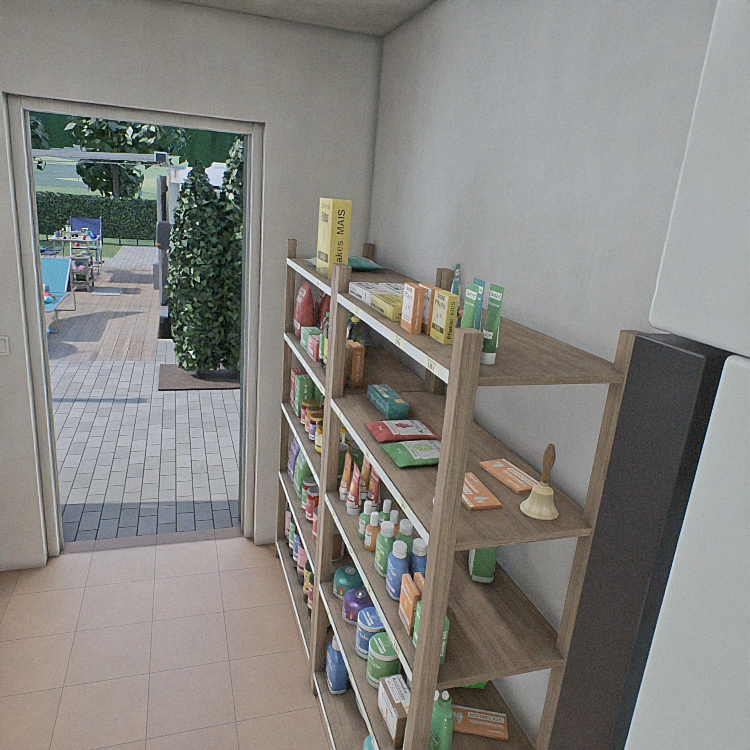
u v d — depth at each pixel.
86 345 6.593
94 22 2.291
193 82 2.452
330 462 1.992
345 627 1.916
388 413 1.759
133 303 8.969
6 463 2.677
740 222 0.242
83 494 3.543
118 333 7.203
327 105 2.635
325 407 1.997
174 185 8.563
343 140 2.700
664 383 0.281
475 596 1.547
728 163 0.247
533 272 1.542
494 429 1.744
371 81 2.661
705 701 0.261
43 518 2.853
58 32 2.266
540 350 1.294
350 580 2.030
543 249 1.498
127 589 2.762
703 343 0.265
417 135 2.263
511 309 1.646
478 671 1.299
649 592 0.295
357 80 2.642
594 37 1.305
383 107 2.626
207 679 2.299
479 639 1.395
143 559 2.988
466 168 1.887
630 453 0.303
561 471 1.441
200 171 5.245
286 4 2.266
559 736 0.364
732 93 0.244
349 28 2.522
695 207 0.263
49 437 2.796
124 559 2.975
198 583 2.844
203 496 3.634
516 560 1.641
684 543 0.271
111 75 2.358
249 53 2.482
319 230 2.193
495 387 1.735
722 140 0.249
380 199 2.683
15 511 2.752
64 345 6.523
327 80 2.604
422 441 1.570
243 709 2.181
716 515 0.255
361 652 1.791
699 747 0.265
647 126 1.163
